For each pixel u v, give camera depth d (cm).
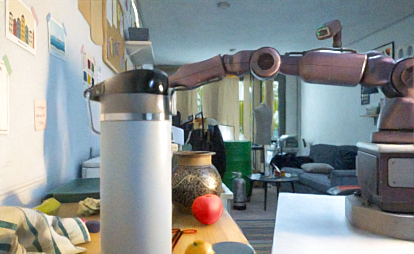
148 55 269.8
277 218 74.0
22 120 72.6
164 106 35.0
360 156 76.9
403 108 65.5
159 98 34.3
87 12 129.9
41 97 83.5
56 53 94.4
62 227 50.5
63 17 101.3
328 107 569.8
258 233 330.7
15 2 69.5
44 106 85.2
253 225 357.4
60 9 98.6
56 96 94.5
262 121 562.6
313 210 81.3
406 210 61.2
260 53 72.0
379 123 70.4
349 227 67.4
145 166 33.1
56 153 94.2
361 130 473.6
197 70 76.1
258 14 370.6
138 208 32.8
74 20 113.1
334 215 76.7
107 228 33.5
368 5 346.9
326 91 576.9
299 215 76.6
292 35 454.9
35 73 79.8
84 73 124.7
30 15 76.9
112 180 33.1
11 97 67.6
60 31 98.0
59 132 96.8
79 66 118.8
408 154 60.7
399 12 369.3
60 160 97.6
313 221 71.7
